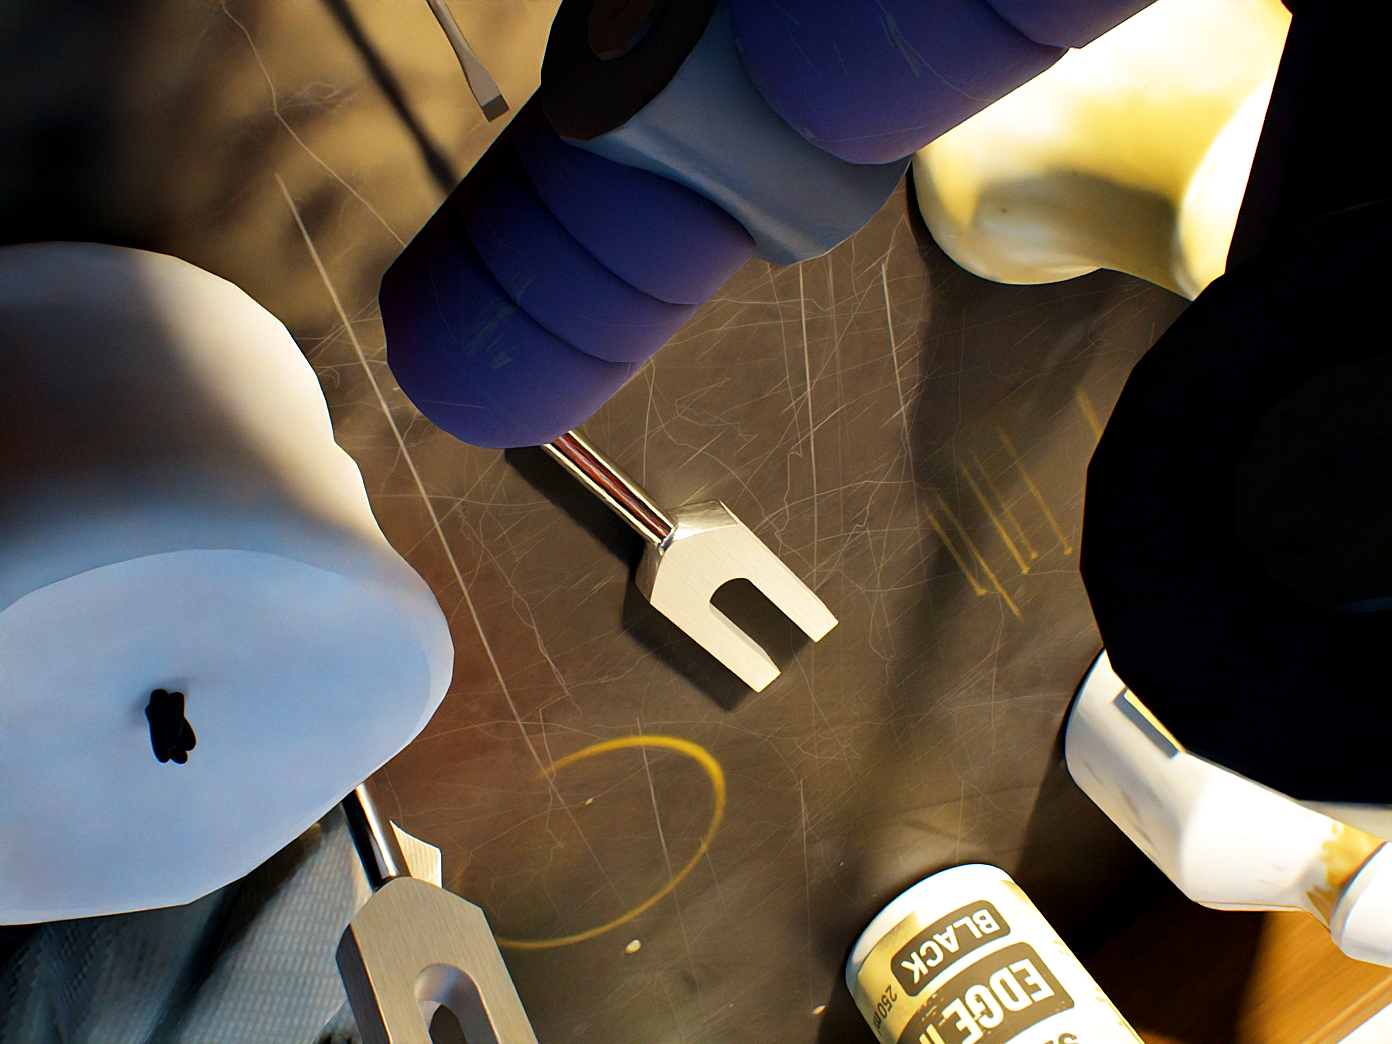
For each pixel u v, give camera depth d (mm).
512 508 279
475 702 307
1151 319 330
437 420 107
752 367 284
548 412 105
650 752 344
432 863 325
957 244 281
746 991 434
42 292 199
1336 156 51
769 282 273
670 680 331
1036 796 441
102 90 201
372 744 197
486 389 102
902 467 322
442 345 101
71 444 173
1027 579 370
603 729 331
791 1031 462
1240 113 229
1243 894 397
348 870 294
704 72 85
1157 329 333
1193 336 52
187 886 199
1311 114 53
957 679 383
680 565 295
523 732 319
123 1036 280
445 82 222
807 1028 466
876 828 411
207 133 211
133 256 209
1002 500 346
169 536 166
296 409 210
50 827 185
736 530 296
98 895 192
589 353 101
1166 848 396
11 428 178
